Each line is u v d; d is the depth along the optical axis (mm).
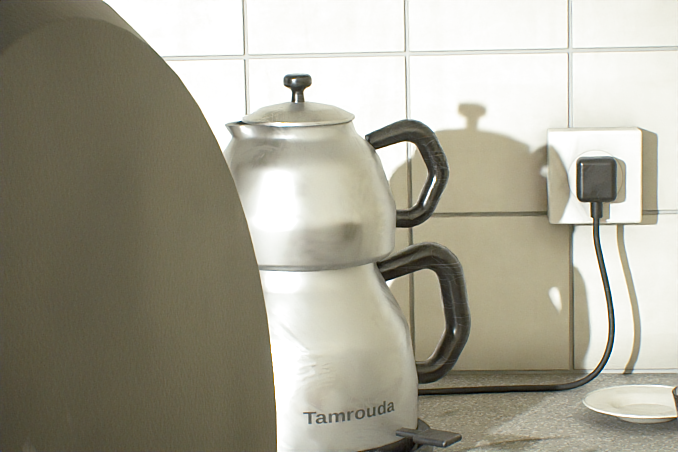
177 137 195
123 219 181
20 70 163
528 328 1665
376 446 1321
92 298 174
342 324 1307
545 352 1667
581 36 1621
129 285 182
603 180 1577
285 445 1302
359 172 1311
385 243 1330
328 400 1298
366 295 1328
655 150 1631
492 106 1636
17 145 161
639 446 1422
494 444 1438
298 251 1292
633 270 1650
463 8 1624
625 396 1538
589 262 1652
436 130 1643
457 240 1657
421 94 1639
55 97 169
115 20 184
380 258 1331
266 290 1314
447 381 1653
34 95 165
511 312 1664
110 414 176
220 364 203
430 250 1406
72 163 171
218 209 205
